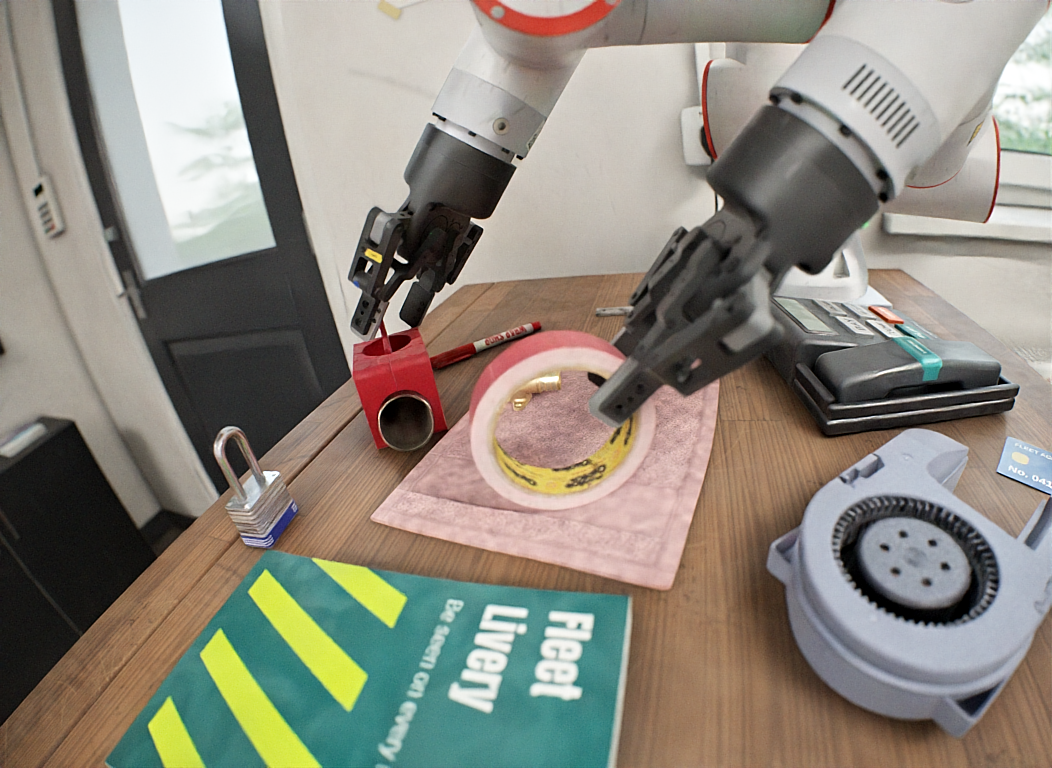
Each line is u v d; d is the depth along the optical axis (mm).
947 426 285
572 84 665
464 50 286
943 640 129
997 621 125
